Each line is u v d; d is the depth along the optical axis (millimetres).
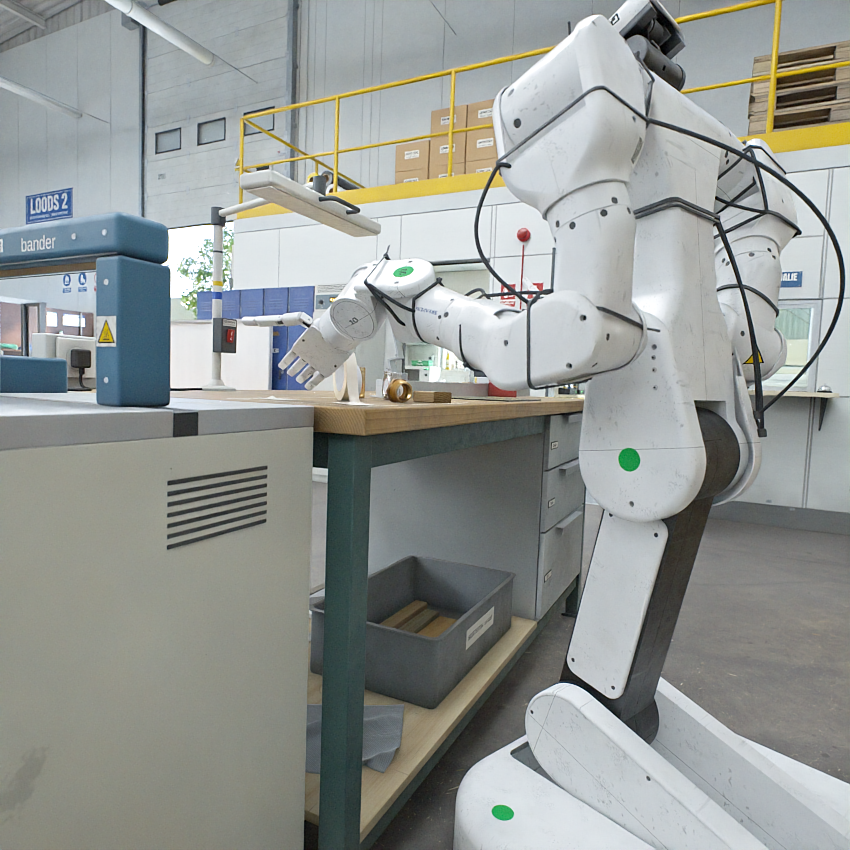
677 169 751
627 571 806
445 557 2060
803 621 2503
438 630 1754
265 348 5629
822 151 4082
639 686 839
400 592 1943
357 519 914
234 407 759
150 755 659
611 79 598
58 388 1031
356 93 5780
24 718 534
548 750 860
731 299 863
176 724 689
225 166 10008
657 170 748
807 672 2040
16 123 12703
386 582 1856
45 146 12288
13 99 12714
